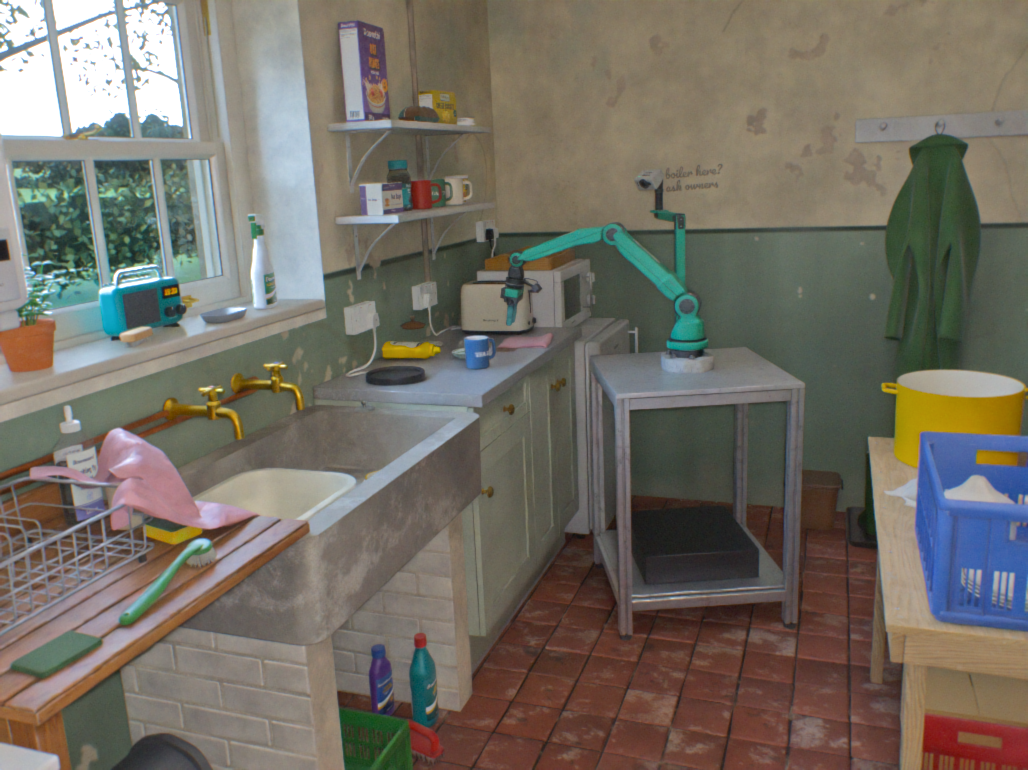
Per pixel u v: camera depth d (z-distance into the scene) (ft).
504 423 9.235
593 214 13.152
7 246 4.800
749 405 13.037
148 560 5.196
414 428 8.361
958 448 5.924
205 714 6.399
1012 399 7.034
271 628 5.819
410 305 10.966
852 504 12.873
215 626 5.978
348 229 9.510
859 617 10.018
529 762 7.806
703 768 7.646
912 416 7.337
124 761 5.517
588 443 11.984
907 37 11.303
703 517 10.831
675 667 9.168
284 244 9.130
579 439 11.972
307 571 5.658
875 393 12.418
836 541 11.977
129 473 5.299
